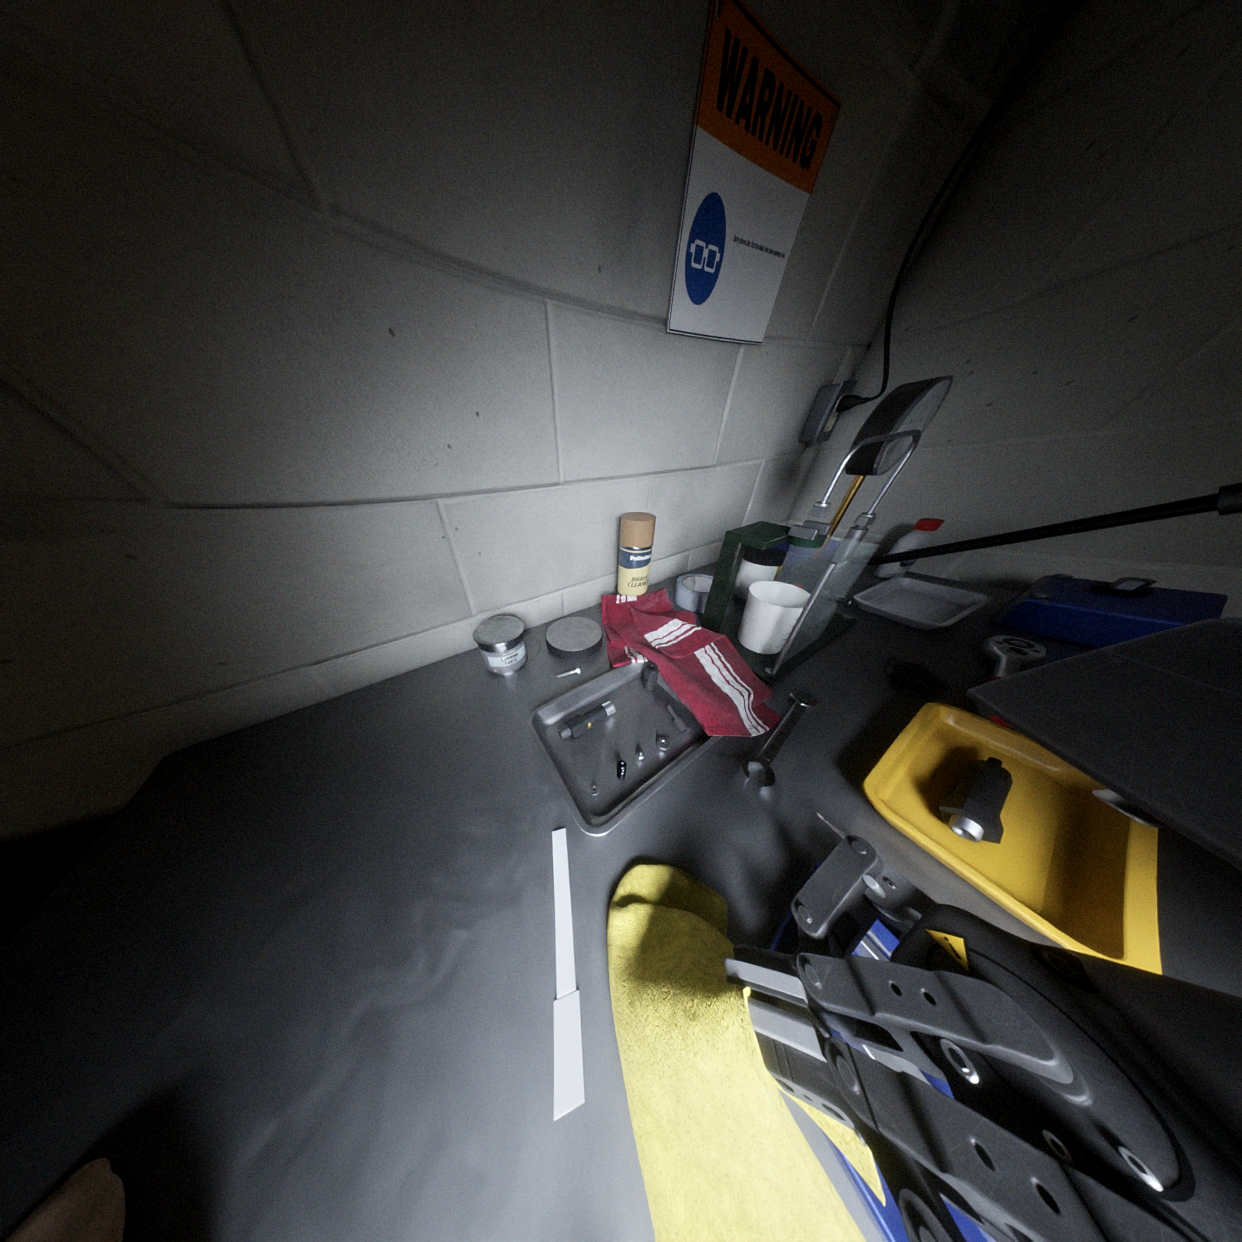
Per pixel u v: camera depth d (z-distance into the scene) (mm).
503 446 405
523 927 243
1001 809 310
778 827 298
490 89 299
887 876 164
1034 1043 122
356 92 269
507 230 328
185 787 348
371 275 293
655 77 355
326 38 260
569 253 361
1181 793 64
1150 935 256
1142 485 621
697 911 246
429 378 336
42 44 231
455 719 402
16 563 284
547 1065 204
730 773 339
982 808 301
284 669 394
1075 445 642
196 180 251
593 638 518
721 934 220
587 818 297
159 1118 213
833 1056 139
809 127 462
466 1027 214
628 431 502
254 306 273
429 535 406
